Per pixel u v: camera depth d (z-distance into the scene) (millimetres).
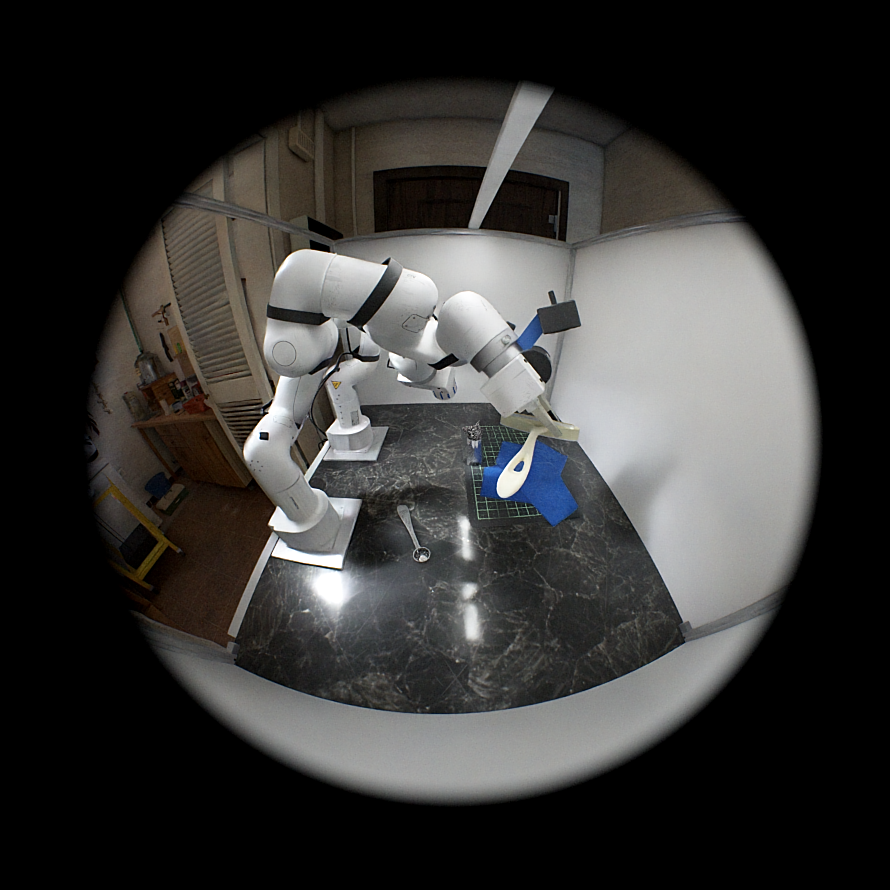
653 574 332
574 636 270
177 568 780
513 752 75
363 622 299
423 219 862
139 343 893
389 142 549
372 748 79
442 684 223
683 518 300
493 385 253
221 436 1180
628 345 453
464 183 733
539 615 312
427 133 529
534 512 506
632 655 215
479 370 287
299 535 363
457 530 473
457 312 245
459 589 362
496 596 349
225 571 901
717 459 236
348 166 613
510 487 215
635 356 435
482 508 521
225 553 1001
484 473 615
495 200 792
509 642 277
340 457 660
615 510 492
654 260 297
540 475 591
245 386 775
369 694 200
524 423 321
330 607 312
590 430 666
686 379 297
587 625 282
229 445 1260
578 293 634
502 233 564
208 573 848
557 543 434
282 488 318
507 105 358
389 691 208
